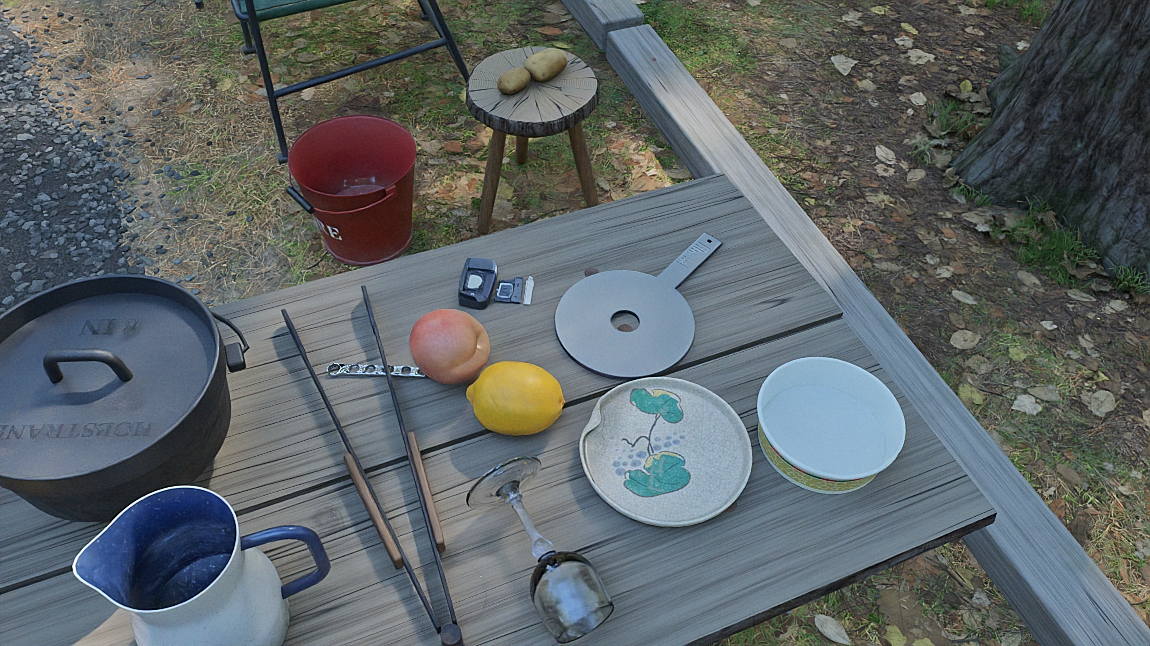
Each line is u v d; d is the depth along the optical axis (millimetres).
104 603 782
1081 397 1932
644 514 839
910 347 1897
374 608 786
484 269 1036
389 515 845
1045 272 2170
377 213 1985
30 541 817
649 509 842
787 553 832
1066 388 1951
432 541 808
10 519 830
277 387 937
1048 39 2170
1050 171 2247
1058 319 2079
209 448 815
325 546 823
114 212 2214
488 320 1006
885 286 2129
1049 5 3000
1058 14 2254
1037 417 1897
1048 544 1608
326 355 966
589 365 959
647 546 833
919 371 1856
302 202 1957
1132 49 1981
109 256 2115
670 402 923
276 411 917
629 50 2593
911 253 2207
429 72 2640
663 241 1097
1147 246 2112
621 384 953
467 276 1028
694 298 1037
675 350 976
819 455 894
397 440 899
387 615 782
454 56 2339
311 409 920
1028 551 1598
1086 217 2224
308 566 810
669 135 2443
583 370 964
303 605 786
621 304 1017
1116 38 1992
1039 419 1892
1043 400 1925
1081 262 2175
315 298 1019
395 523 840
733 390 953
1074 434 1871
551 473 880
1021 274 2170
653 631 780
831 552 834
